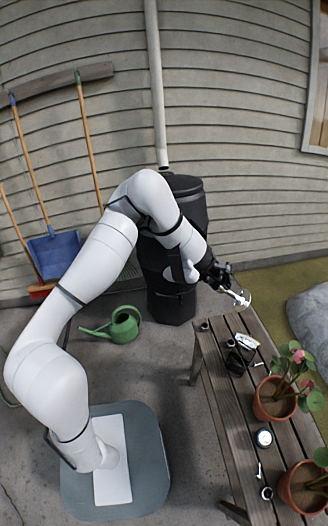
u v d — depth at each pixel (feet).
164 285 4.038
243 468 1.322
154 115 3.177
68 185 3.980
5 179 3.576
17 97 2.577
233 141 3.831
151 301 4.927
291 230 5.549
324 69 5.264
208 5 2.044
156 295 4.508
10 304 5.708
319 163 4.218
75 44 2.316
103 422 2.438
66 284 0.806
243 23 2.250
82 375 0.752
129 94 3.079
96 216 4.530
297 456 1.274
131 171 4.038
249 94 3.206
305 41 2.324
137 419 2.487
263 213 5.061
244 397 1.840
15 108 2.601
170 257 1.265
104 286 0.884
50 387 0.605
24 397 0.600
